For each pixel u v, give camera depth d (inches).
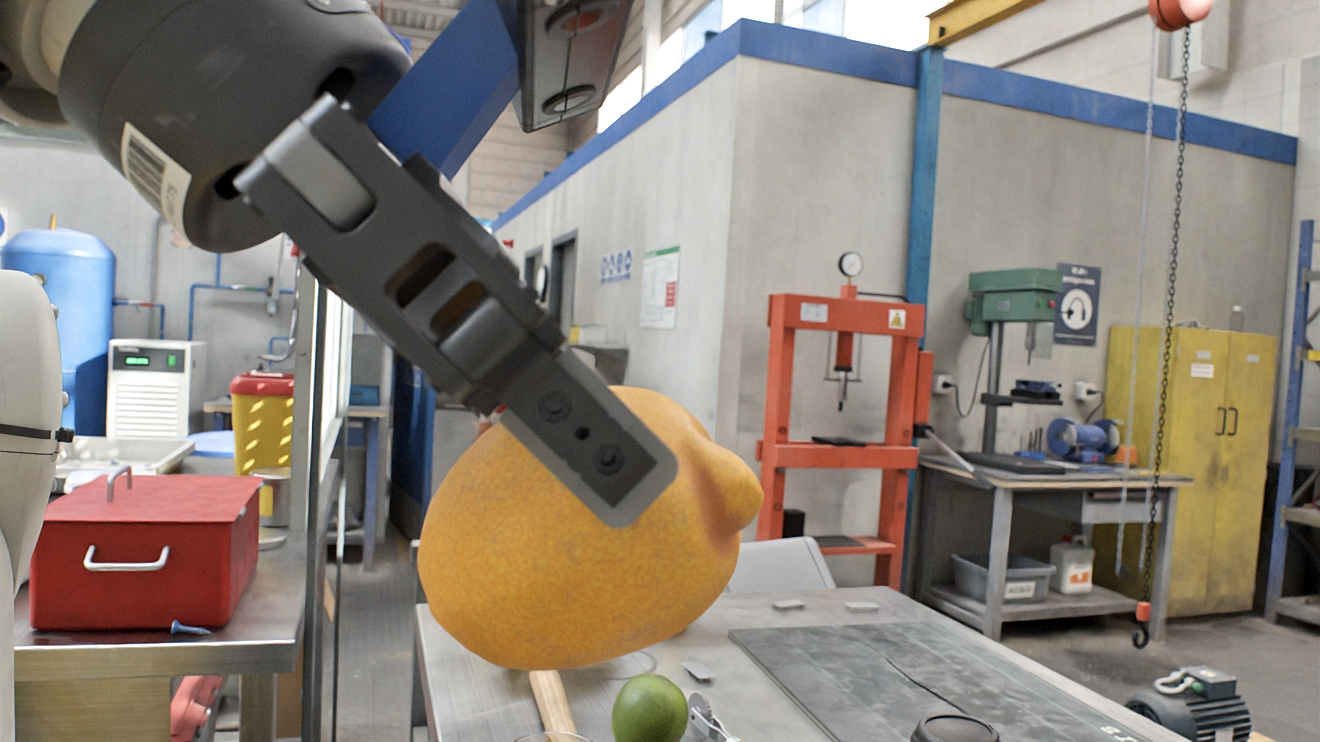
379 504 192.77
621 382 203.81
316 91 7.50
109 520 37.97
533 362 6.90
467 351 6.24
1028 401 142.54
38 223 168.28
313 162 6.09
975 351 163.73
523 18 7.27
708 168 156.17
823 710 34.42
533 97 9.67
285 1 7.41
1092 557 160.06
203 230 7.86
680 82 172.73
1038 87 164.99
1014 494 163.49
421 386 190.14
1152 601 154.56
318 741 89.74
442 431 406.89
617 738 29.70
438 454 333.49
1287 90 191.85
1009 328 165.99
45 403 13.64
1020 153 164.61
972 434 164.60
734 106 145.83
